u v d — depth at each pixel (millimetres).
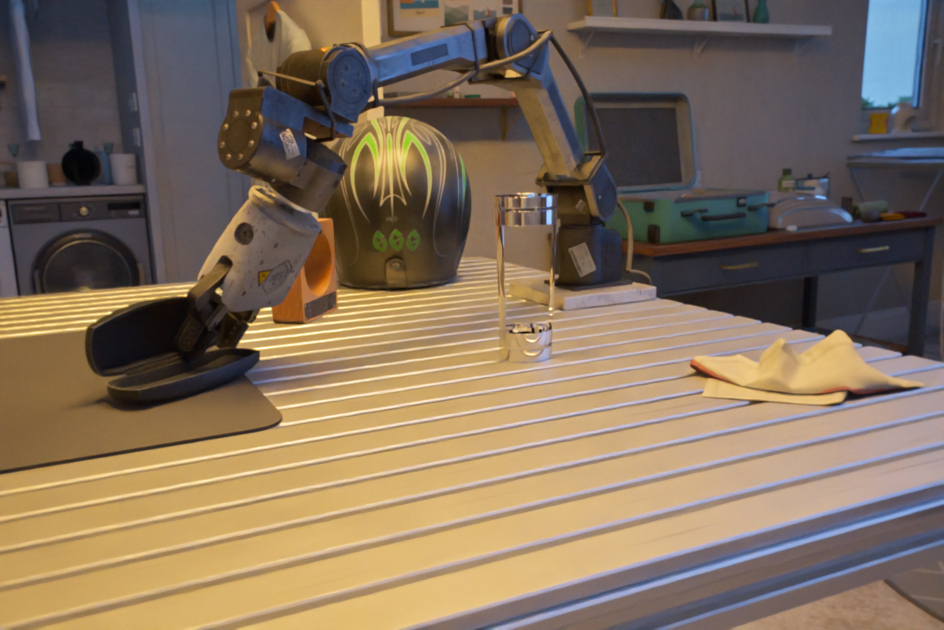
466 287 1351
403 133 1320
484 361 894
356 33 1901
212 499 561
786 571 522
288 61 807
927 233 3538
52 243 4189
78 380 848
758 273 3130
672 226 2925
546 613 438
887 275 4261
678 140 3486
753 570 496
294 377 855
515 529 506
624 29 3309
